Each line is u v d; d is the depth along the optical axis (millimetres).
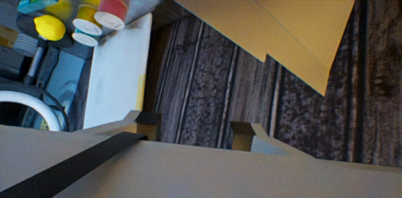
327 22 254
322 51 259
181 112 479
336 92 293
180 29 573
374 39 281
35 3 542
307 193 51
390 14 277
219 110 414
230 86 414
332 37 265
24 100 716
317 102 305
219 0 168
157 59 606
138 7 541
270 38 205
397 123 243
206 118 428
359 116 268
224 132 393
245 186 51
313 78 253
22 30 744
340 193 53
